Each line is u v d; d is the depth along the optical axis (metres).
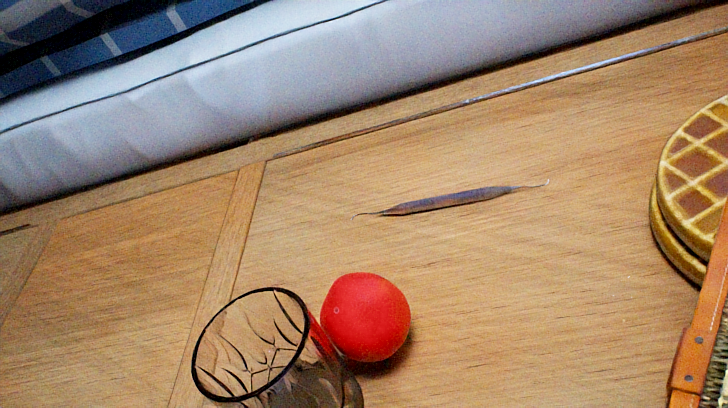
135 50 0.748
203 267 0.624
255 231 0.631
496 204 0.532
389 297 0.432
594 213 0.487
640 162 0.503
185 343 0.564
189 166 0.764
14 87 0.775
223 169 0.731
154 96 0.705
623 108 0.551
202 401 0.511
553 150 0.549
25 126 0.754
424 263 0.518
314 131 0.712
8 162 0.787
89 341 0.614
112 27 0.709
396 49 0.641
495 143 0.584
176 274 0.633
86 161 0.777
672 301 0.414
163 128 0.733
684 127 0.457
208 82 0.686
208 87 0.690
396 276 0.520
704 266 0.400
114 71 0.736
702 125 0.454
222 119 0.718
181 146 0.751
